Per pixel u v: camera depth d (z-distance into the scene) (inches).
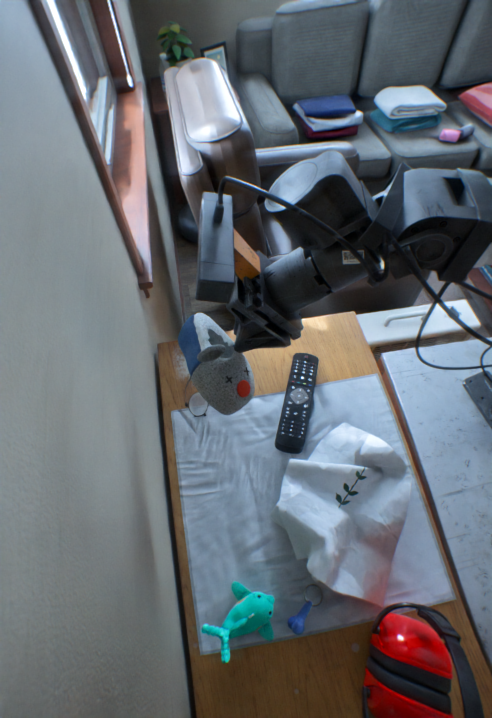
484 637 18.29
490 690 16.61
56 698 6.91
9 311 8.11
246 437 24.03
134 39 57.08
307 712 16.64
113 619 10.59
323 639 18.17
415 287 42.36
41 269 10.18
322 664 17.60
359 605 18.81
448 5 61.41
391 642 14.98
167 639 15.98
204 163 29.25
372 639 16.73
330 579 17.99
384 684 14.34
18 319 8.50
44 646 6.88
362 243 11.39
